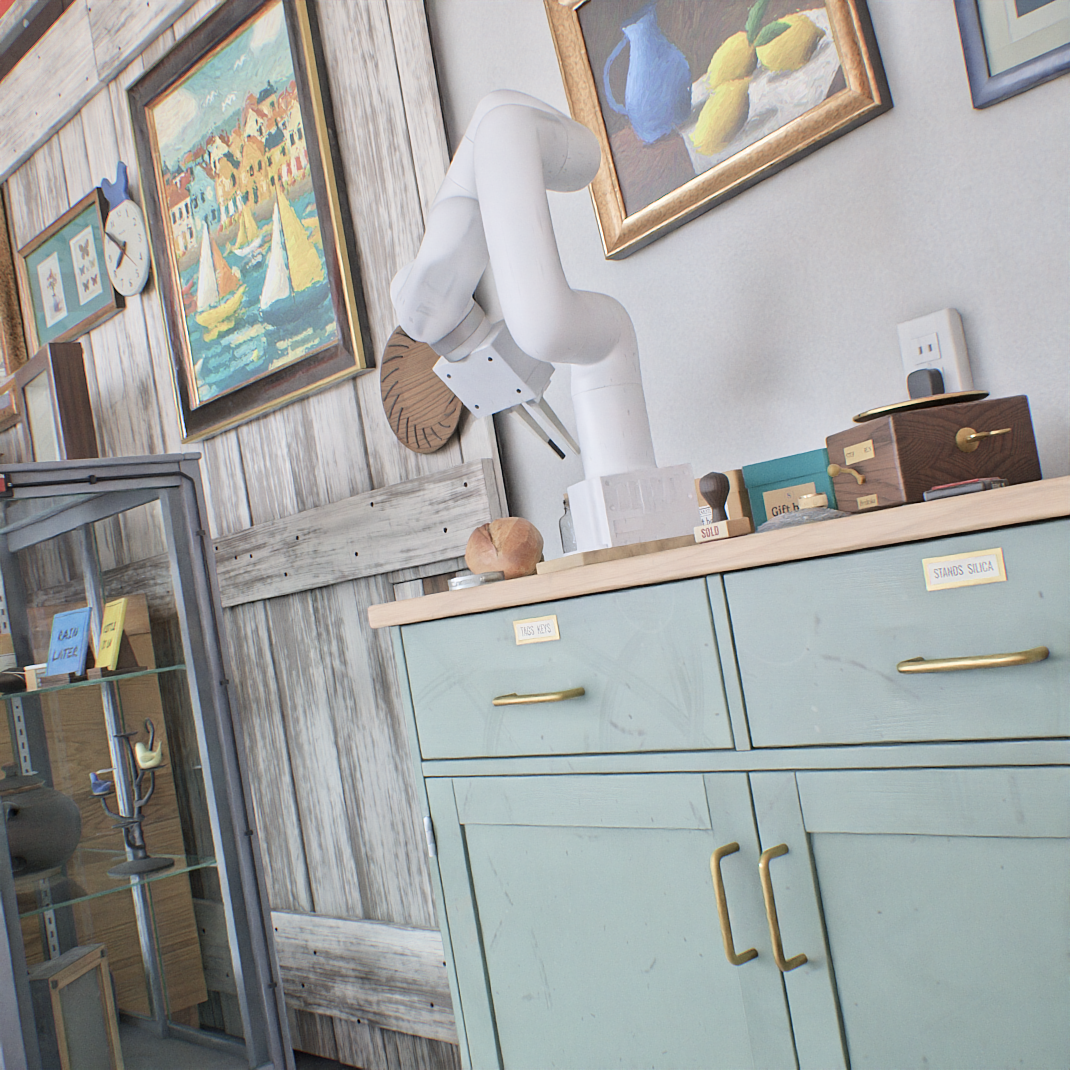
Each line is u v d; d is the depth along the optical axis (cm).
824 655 121.3
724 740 131.1
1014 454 134.5
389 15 225.1
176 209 278.9
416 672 167.2
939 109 157.7
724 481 138.3
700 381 188.5
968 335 157.8
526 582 147.2
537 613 149.5
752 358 181.4
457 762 162.9
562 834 151.0
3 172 340.9
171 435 294.8
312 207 242.5
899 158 162.1
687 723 134.5
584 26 195.8
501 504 215.7
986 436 130.2
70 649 211.8
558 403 210.1
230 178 262.1
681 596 133.4
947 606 111.7
